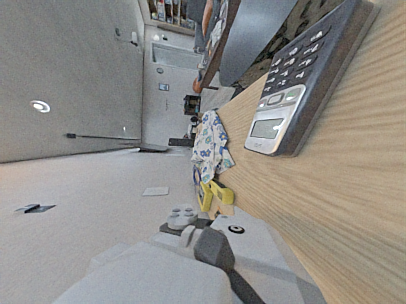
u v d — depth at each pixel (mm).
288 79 77
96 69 1573
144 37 3390
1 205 312
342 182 63
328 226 67
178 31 3529
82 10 1301
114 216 287
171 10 2836
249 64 572
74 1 1200
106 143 1901
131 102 2797
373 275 52
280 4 408
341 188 63
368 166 55
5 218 264
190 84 3834
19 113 838
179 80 3746
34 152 941
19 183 459
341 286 61
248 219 57
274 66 89
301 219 82
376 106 54
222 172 221
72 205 326
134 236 230
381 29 53
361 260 55
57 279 155
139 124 3483
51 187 435
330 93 67
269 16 457
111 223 263
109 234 232
